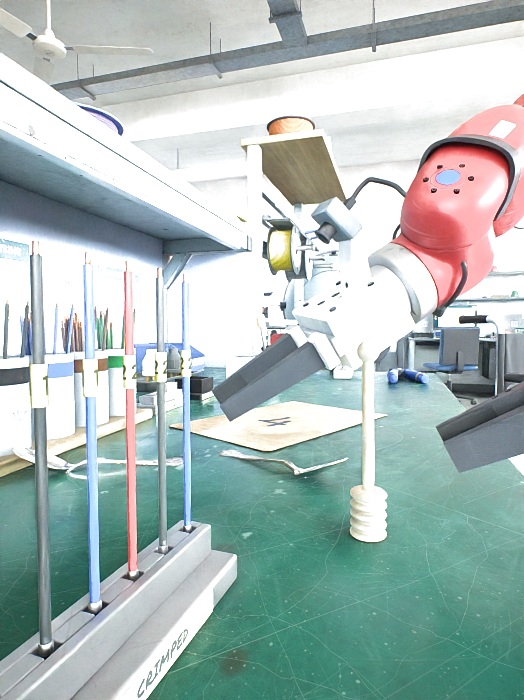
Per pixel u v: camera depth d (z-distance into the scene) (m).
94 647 0.134
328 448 0.429
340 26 3.384
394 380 0.913
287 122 1.297
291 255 1.299
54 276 0.875
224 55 3.341
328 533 0.252
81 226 0.949
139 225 1.096
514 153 0.352
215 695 0.142
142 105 4.473
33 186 0.791
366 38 3.098
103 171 0.611
